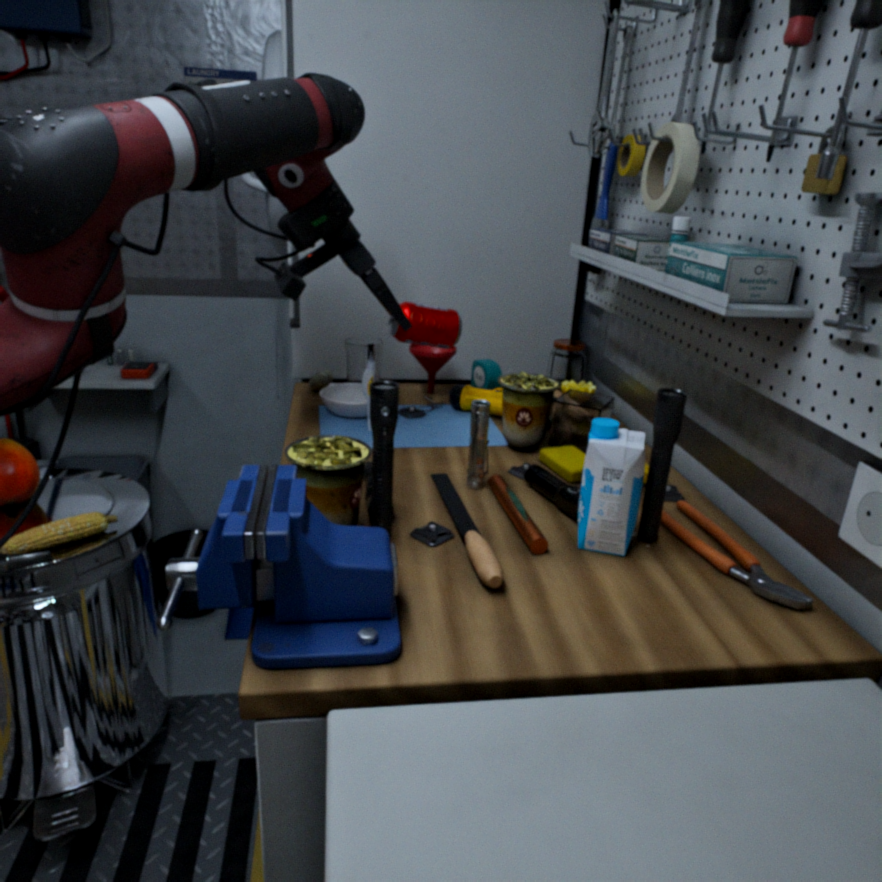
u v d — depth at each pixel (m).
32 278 0.652
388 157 1.292
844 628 0.705
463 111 1.281
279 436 2.198
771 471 0.843
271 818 0.630
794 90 0.761
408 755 0.532
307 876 0.662
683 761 0.540
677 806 0.501
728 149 0.889
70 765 1.414
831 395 0.706
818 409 0.725
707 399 0.988
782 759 0.547
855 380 0.674
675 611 0.718
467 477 0.971
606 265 1.031
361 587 0.637
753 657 0.654
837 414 0.698
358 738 0.545
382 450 0.779
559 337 1.464
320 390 1.340
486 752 0.539
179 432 2.149
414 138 1.286
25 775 1.385
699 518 0.893
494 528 0.865
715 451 0.966
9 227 0.616
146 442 2.146
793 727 0.580
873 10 0.612
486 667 0.622
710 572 0.793
